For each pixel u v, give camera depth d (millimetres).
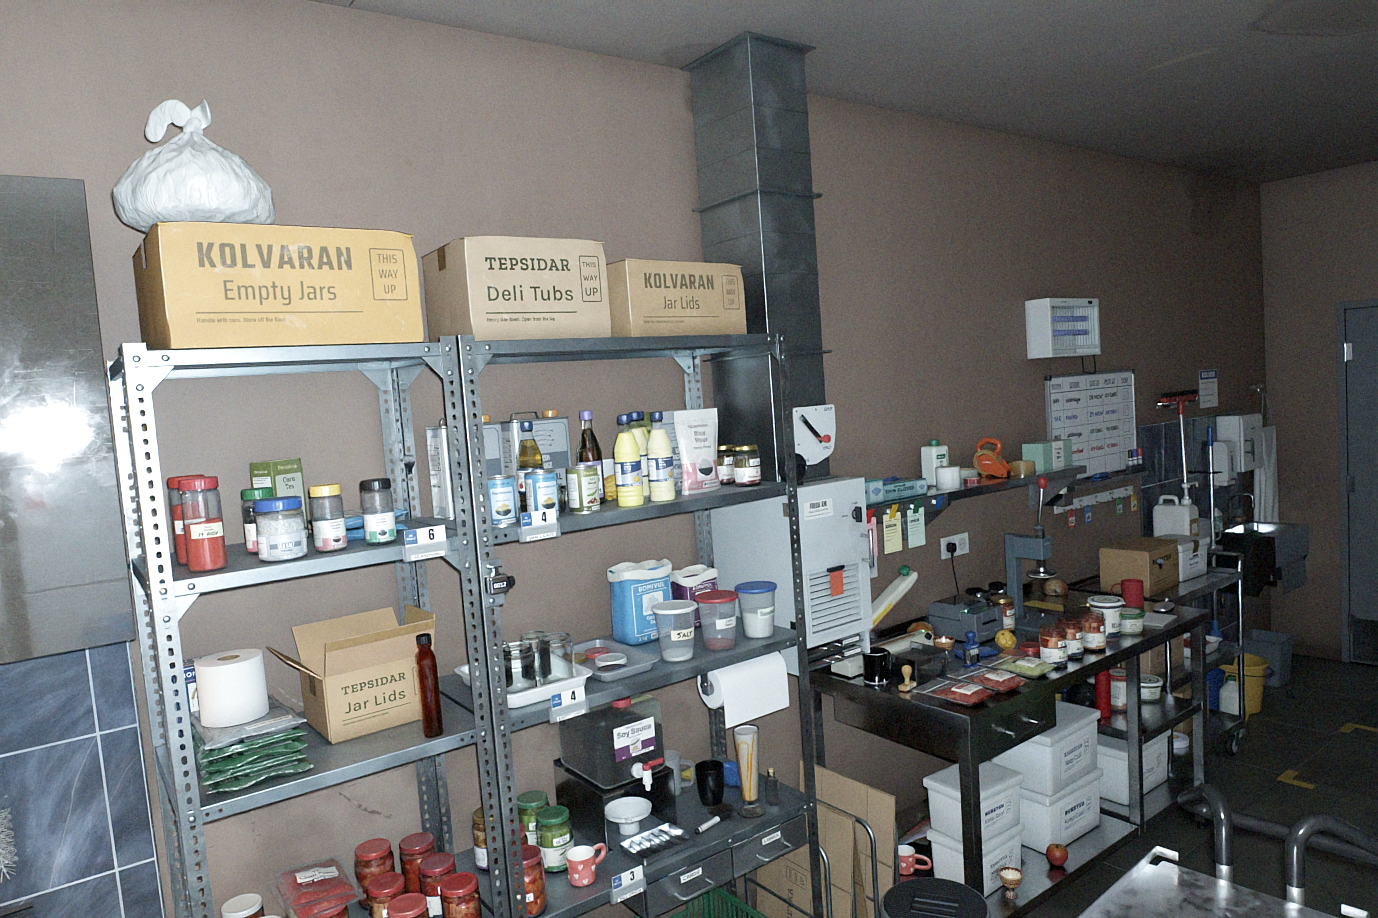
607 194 2627
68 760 1860
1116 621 3095
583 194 2580
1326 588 5223
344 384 2194
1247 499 5248
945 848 2846
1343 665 5122
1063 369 4060
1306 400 5211
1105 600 3125
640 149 2692
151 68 1936
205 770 1639
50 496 1568
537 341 1998
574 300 2125
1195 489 4829
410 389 2292
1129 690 3129
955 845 2807
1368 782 3718
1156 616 3345
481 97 2390
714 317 2408
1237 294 5124
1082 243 4139
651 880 2206
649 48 2590
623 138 2656
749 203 2613
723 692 2352
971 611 3219
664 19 2396
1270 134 4096
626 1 2269
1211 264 4923
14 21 1789
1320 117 3846
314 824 2168
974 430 3678
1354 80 3336
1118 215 4326
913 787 3491
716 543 2843
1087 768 3114
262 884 2099
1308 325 5163
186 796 1597
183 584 1592
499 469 2275
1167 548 3866
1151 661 3765
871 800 2802
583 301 2139
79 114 1860
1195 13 2591
